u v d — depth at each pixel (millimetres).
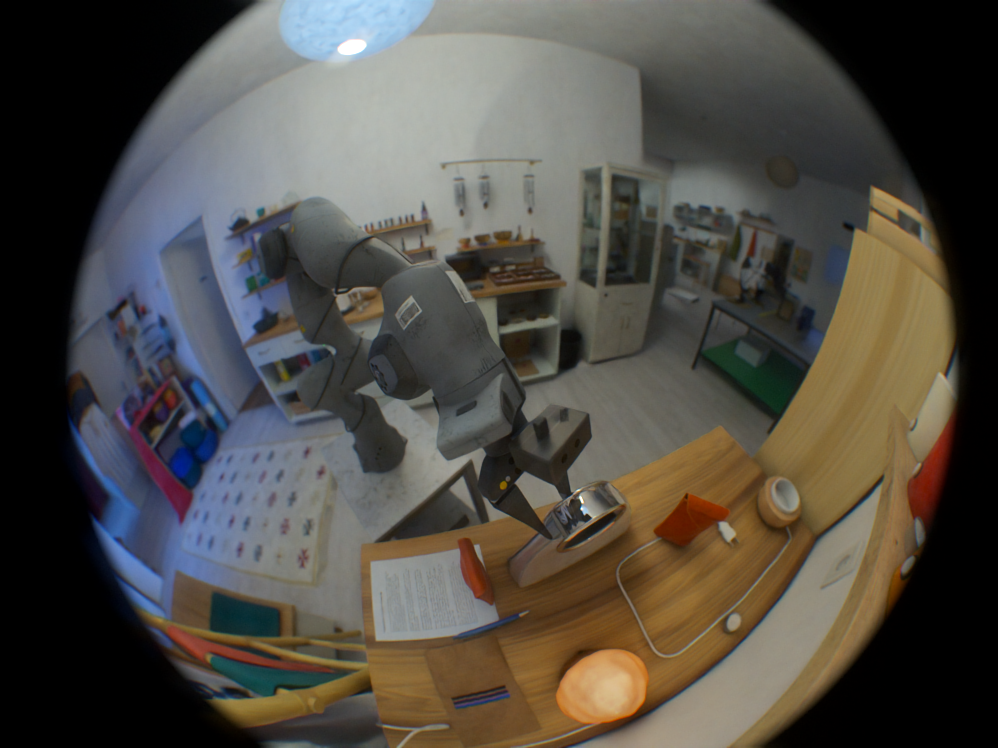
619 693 119
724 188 3513
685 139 2748
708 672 165
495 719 162
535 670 242
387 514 601
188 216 747
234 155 743
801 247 2374
